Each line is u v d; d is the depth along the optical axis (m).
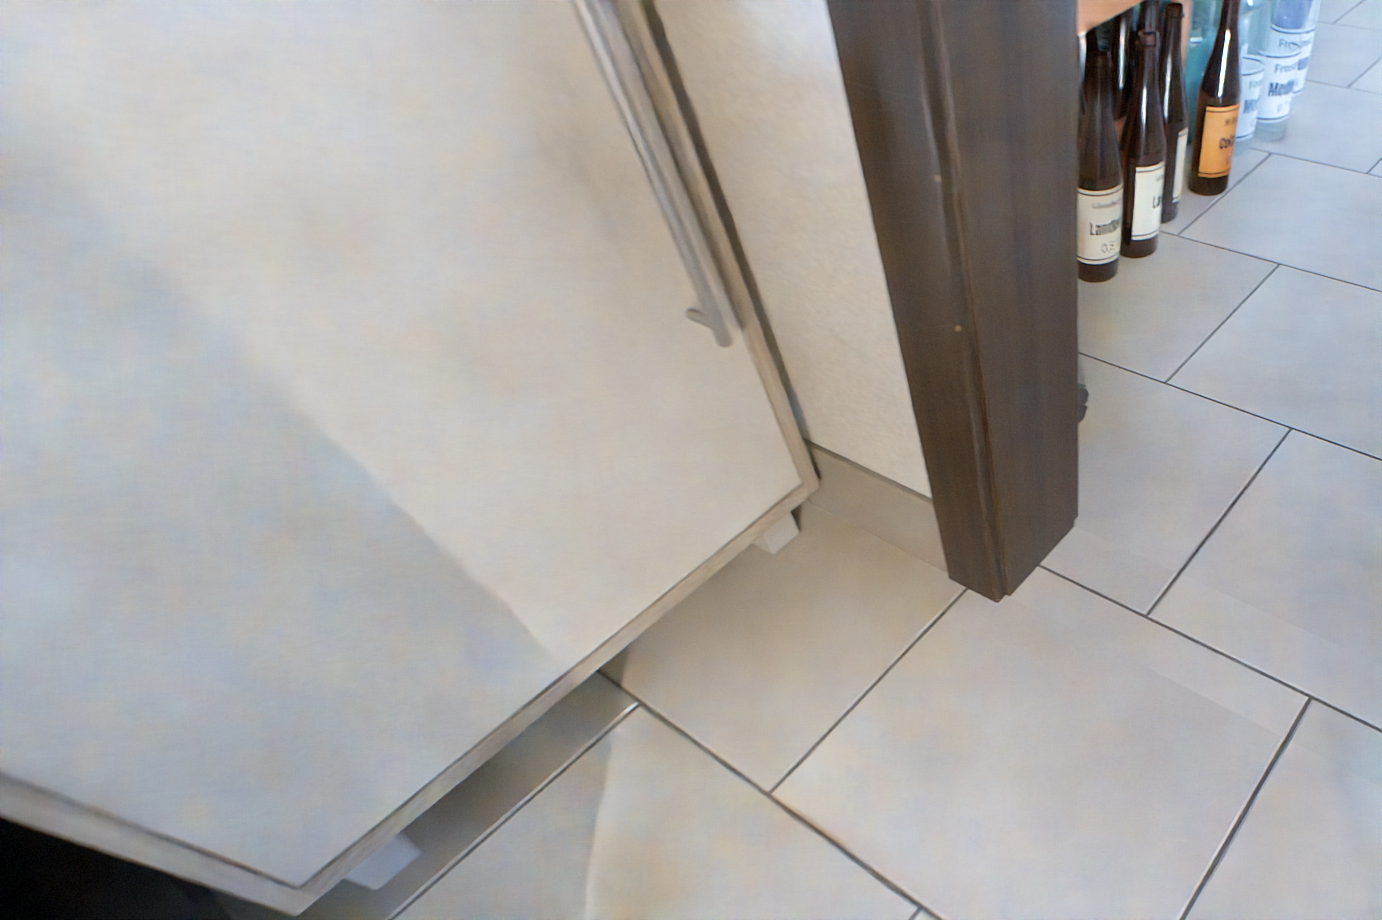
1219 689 0.666
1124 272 1.082
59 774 0.387
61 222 0.312
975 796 0.616
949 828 0.601
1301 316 0.999
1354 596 0.721
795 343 0.642
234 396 0.377
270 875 0.493
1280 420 0.877
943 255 0.458
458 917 0.575
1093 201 0.974
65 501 0.347
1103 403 0.908
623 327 0.521
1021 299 0.531
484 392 0.468
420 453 0.455
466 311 0.442
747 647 0.715
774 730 0.660
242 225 0.354
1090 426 0.884
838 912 0.566
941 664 0.694
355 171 0.377
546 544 0.546
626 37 0.447
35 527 0.343
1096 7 0.930
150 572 0.381
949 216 0.442
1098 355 0.966
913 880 0.578
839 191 0.490
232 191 0.346
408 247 0.407
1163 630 0.707
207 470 0.382
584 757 0.652
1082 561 0.761
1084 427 0.884
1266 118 1.283
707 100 0.501
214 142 0.336
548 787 0.637
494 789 0.638
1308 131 1.333
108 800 0.408
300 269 0.376
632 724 0.670
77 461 0.345
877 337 0.573
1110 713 0.657
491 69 0.402
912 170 0.427
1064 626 0.714
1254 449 0.849
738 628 0.729
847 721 0.663
